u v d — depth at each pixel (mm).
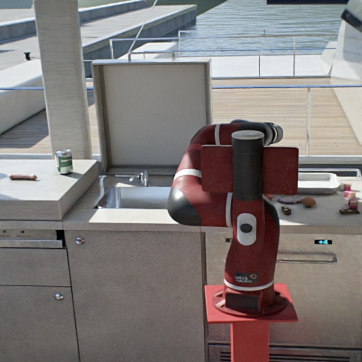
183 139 3113
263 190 1923
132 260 2626
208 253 2576
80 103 3182
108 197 2946
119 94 3059
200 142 2246
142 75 3010
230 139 2281
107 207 2930
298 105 6808
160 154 3157
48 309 2756
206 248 2569
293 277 2573
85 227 2575
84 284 2692
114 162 3201
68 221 2578
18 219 2602
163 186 2977
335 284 2564
